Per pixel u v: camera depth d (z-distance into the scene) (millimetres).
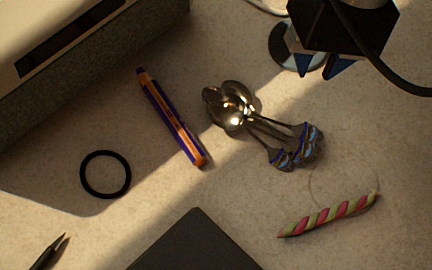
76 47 861
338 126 939
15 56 811
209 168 922
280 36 969
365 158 927
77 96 950
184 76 959
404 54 969
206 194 912
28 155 927
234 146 931
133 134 935
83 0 827
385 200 911
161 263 867
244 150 929
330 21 797
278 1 991
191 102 948
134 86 954
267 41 974
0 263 887
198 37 975
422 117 943
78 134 935
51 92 889
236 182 917
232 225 901
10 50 808
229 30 978
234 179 918
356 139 934
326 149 930
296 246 894
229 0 991
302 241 896
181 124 923
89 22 845
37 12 818
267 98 950
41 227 900
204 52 969
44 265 879
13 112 868
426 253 892
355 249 893
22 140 932
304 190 914
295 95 951
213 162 925
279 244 894
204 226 880
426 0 992
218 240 875
